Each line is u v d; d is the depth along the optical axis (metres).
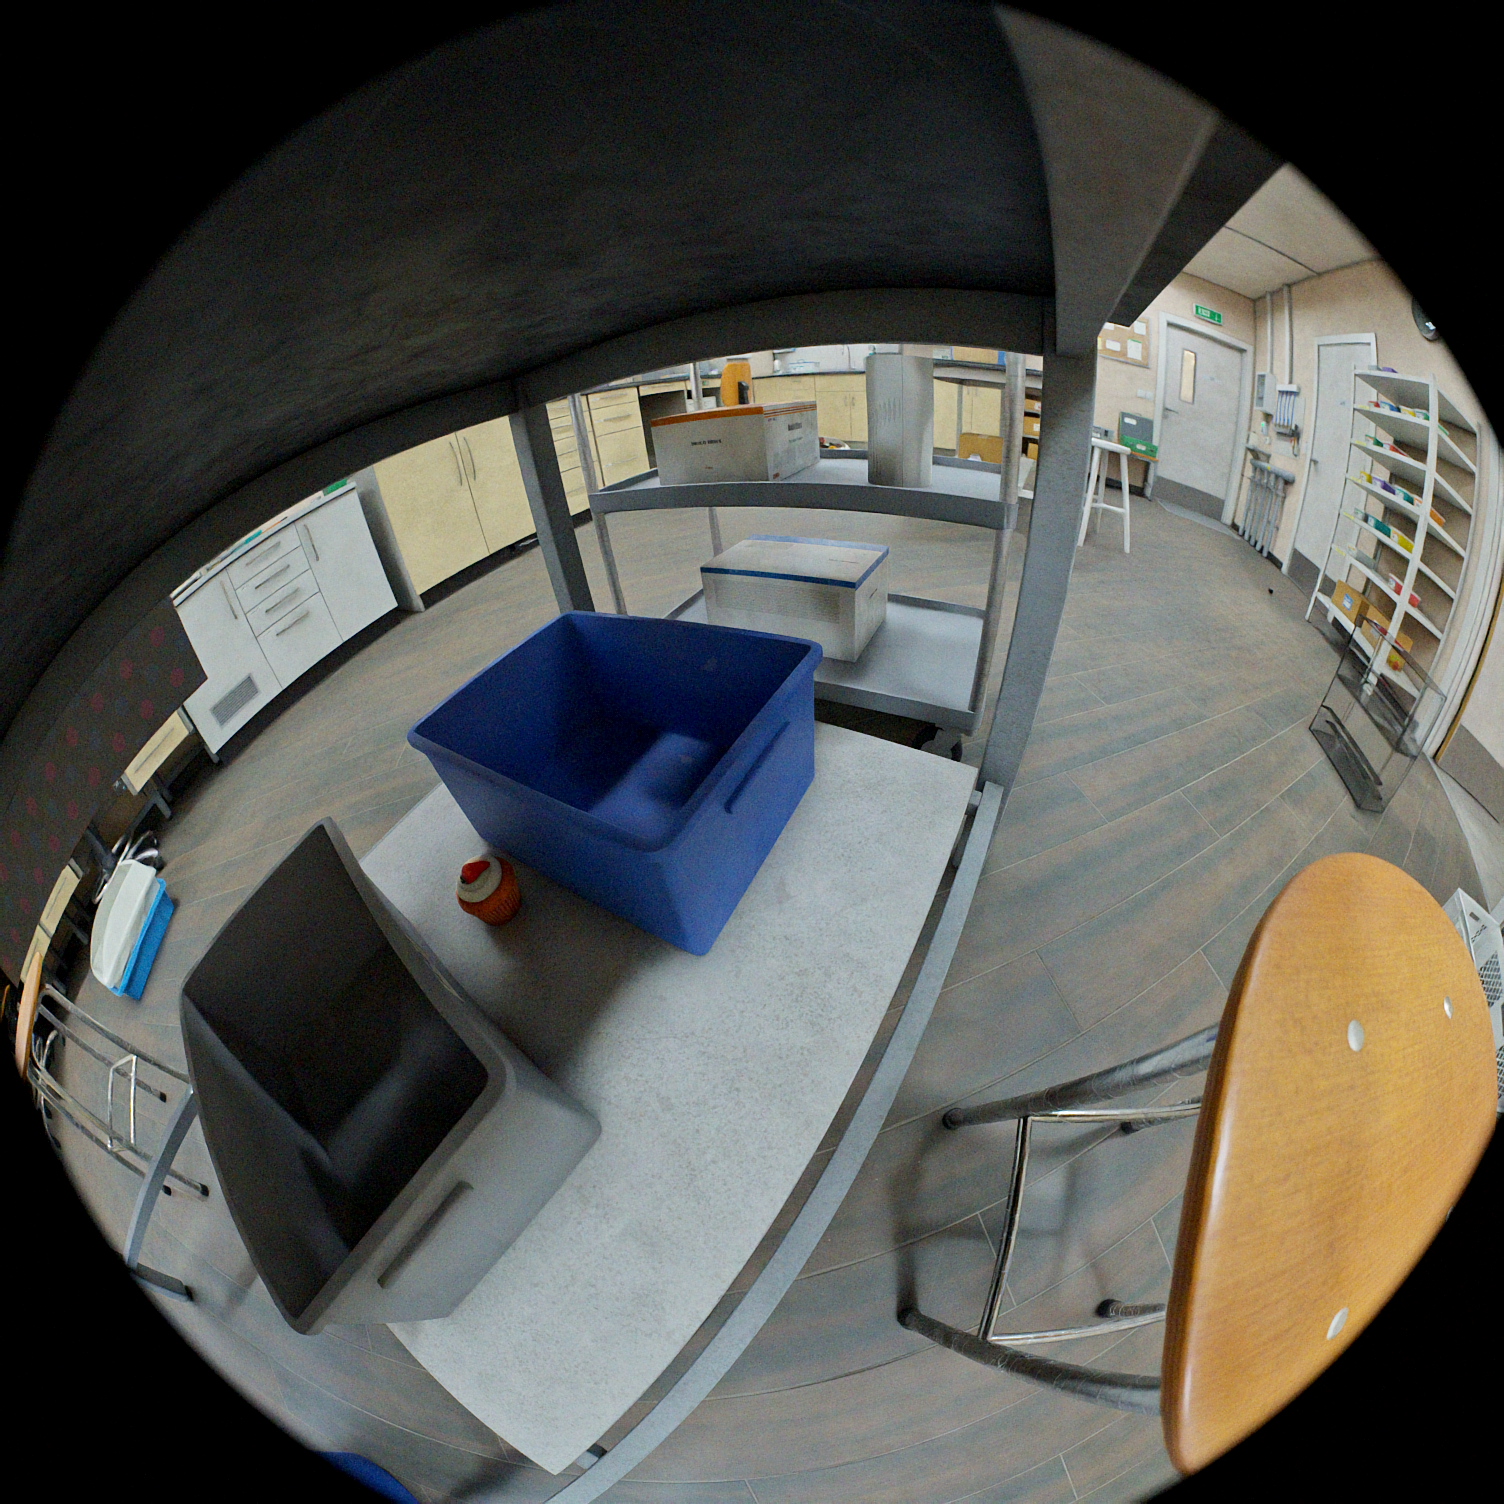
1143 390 2.853
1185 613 1.457
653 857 0.324
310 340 0.099
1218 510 3.180
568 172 0.068
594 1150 0.320
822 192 0.114
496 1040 0.317
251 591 1.220
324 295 0.070
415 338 0.188
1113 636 1.303
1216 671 1.150
